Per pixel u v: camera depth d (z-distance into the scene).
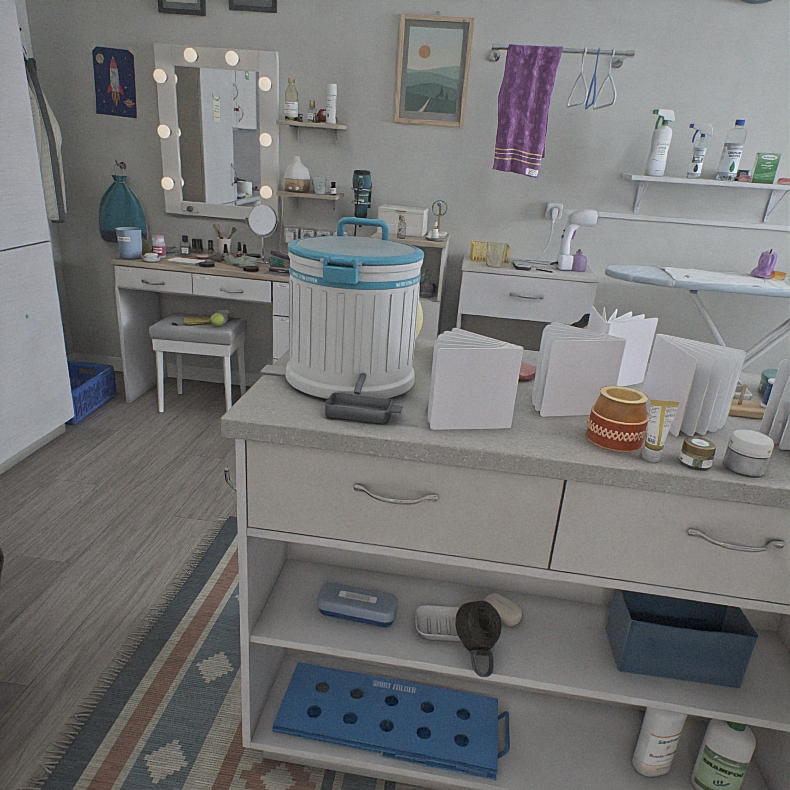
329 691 1.534
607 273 2.842
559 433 1.145
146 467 2.732
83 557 2.149
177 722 1.580
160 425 3.119
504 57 2.895
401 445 1.079
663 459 1.075
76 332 3.713
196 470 2.736
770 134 2.864
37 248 2.581
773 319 3.150
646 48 2.809
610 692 1.242
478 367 1.091
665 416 1.041
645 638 1.258
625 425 1.072
